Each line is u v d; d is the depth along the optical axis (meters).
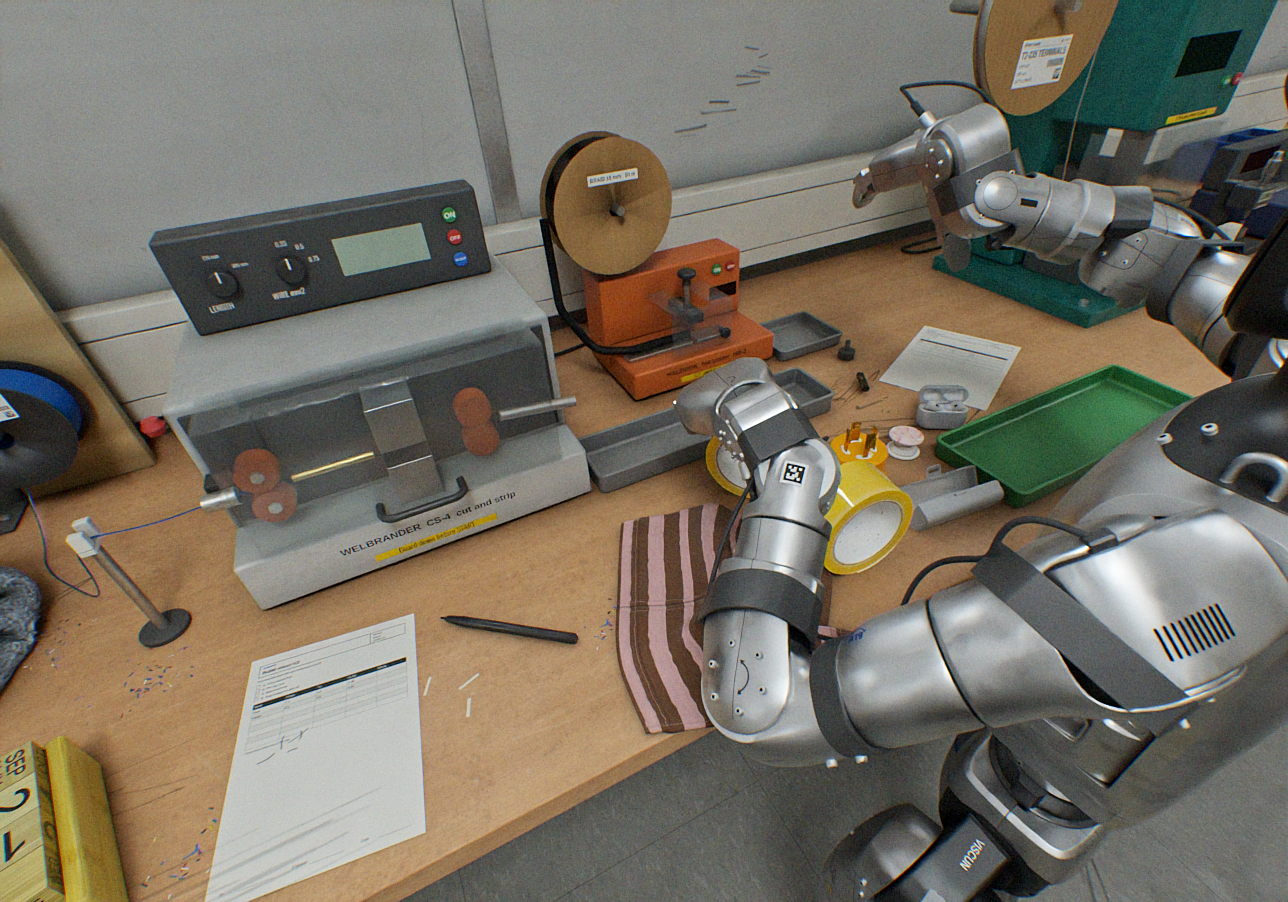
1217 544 0.257
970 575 0.597
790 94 1.057
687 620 0.562
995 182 0.494
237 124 0.746
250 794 0.467
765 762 0.343
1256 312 0.276
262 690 0.538
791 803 1.229
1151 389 0.807
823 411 0.824
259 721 0.515
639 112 0.957
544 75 0.869
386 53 0.775
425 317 0.645
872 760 1.287
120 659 0.574
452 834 0.437
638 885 1.132
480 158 0.889
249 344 0.616
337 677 0.545
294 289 0.650
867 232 1.238
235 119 0.743
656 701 0.505
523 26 0.826
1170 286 0.477
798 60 1.030
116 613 0.619
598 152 0.741
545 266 0.967
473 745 0.489
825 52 1.045
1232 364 0.460
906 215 1.262
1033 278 1.081
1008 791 0.516
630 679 0.522
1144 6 0.814
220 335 0.638
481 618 0.577
